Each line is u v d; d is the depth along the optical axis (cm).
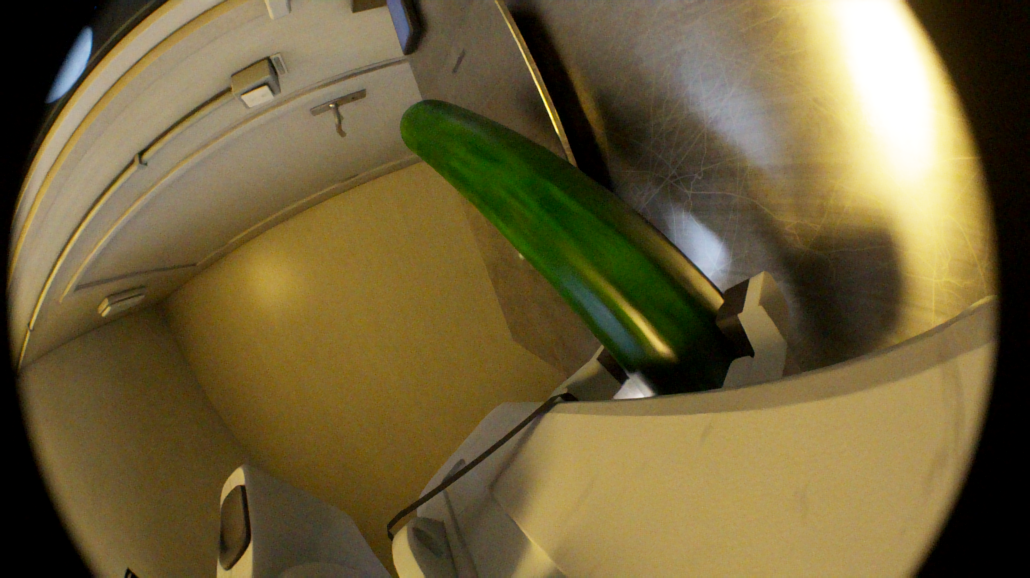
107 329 55.8
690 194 12.0
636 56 10.4
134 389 66.5
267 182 81.0
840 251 6.3
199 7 10.5
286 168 80.2
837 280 6.7
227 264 133.2
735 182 9.6
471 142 13.4
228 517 5.3
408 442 201.2
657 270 8.5
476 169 12.9
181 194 45.9
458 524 7.5
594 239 9.7
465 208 41.6
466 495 9.1
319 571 5.5
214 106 28.3
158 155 27.0
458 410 214.0
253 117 41.6
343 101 58.9
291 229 149.1
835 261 6.6
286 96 43.0
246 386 146.7
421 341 194.6
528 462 7.4
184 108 23.8
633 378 9.7
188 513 64.4
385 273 178.2
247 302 142.5
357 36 37.1
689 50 8.1
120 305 51.6
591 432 6.2
